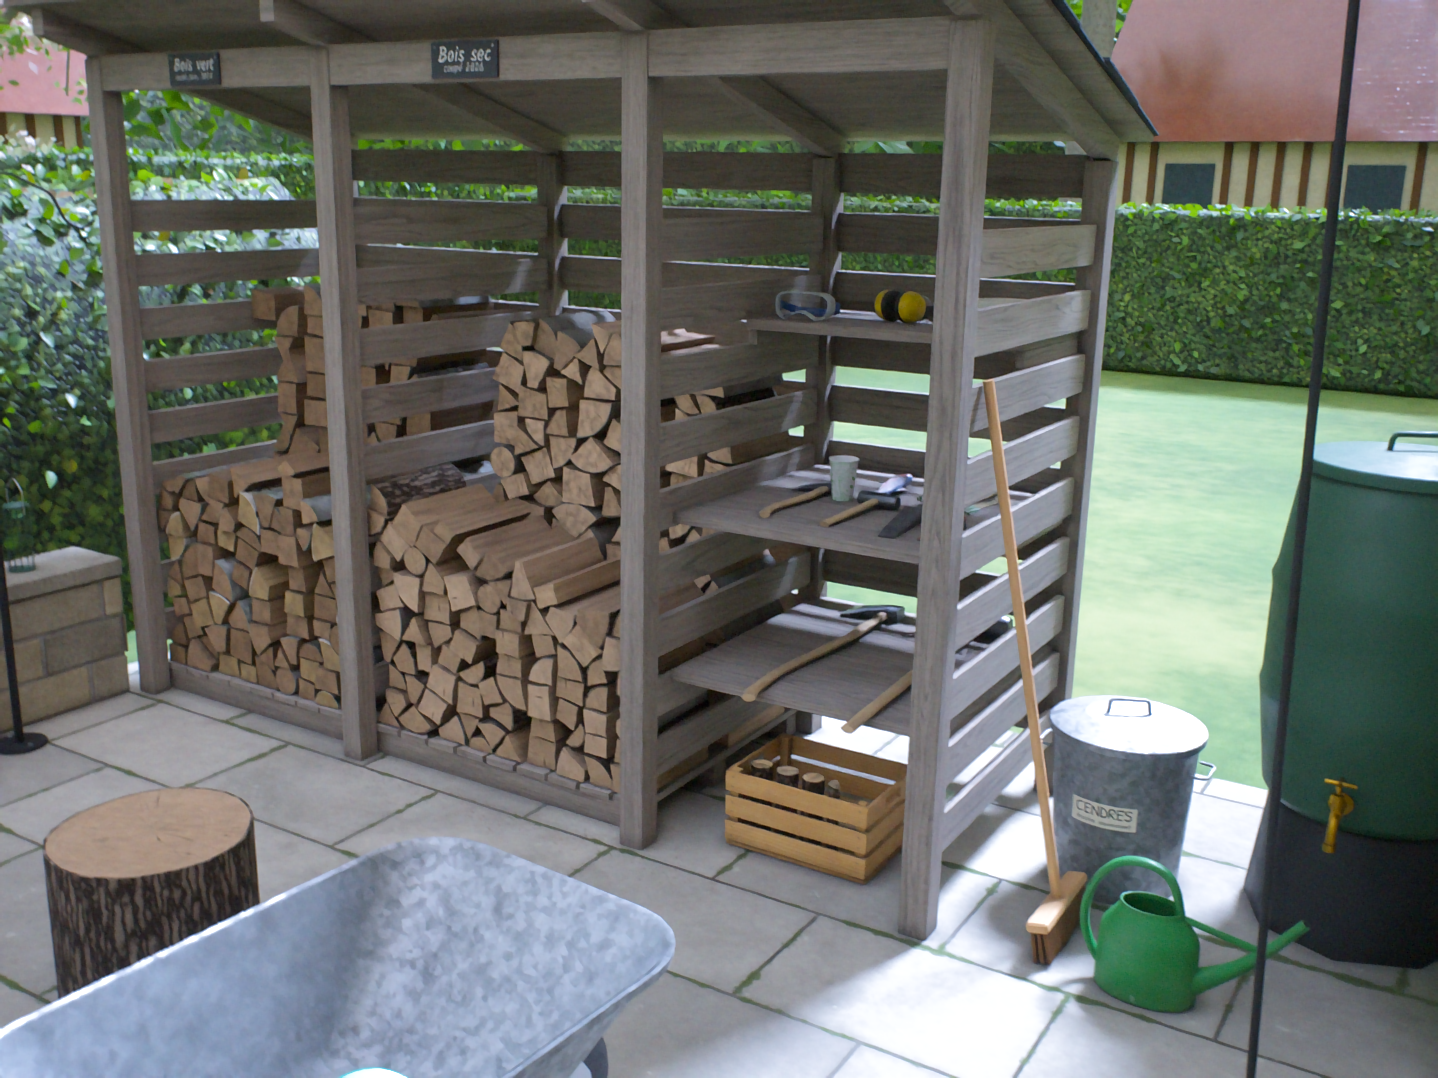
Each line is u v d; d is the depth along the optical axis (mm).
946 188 2743
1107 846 3265
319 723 4210
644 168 3104
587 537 3922
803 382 4101
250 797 3776
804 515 3445
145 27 3889
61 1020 1843
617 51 3086
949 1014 2851
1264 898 982
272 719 4319
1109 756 3203
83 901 2545
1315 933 3114
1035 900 3316
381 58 3452
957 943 3120
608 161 4308
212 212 4449
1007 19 2764
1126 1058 2719
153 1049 1927
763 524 3345
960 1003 2891
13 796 3752
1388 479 2840
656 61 3038
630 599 3373
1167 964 2847
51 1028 1831
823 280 3955
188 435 4495
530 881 2229
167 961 1971
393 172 4785
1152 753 3163
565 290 4516
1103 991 2945
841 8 2912
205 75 3787
